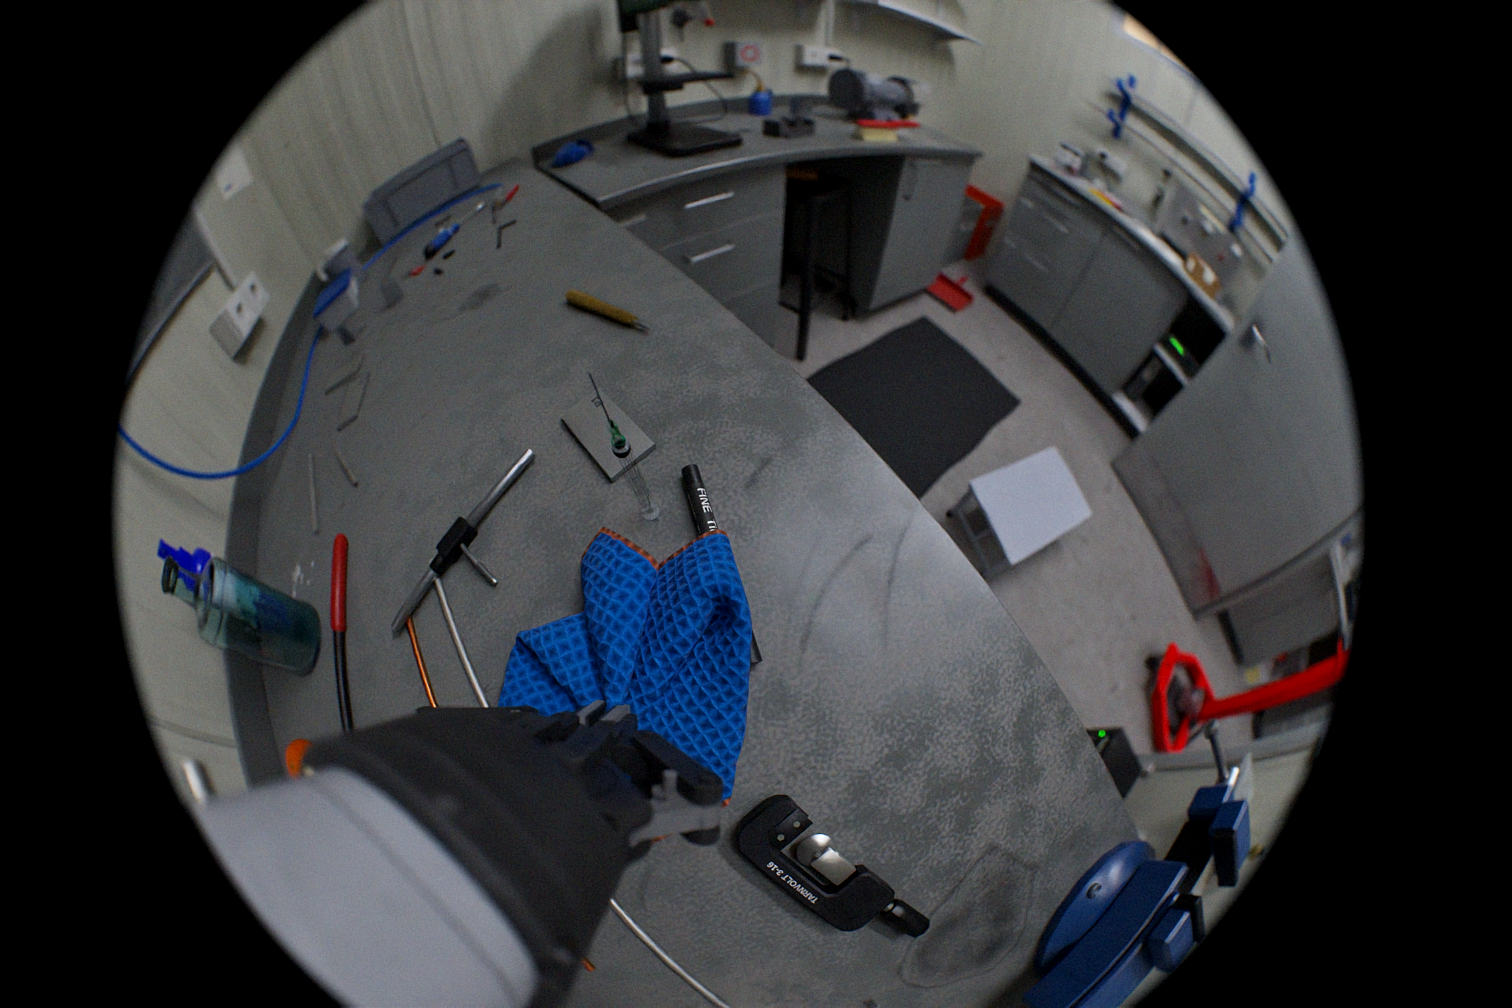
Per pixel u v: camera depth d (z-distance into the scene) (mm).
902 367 1518
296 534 276
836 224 1360
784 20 674
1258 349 402
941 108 1256
